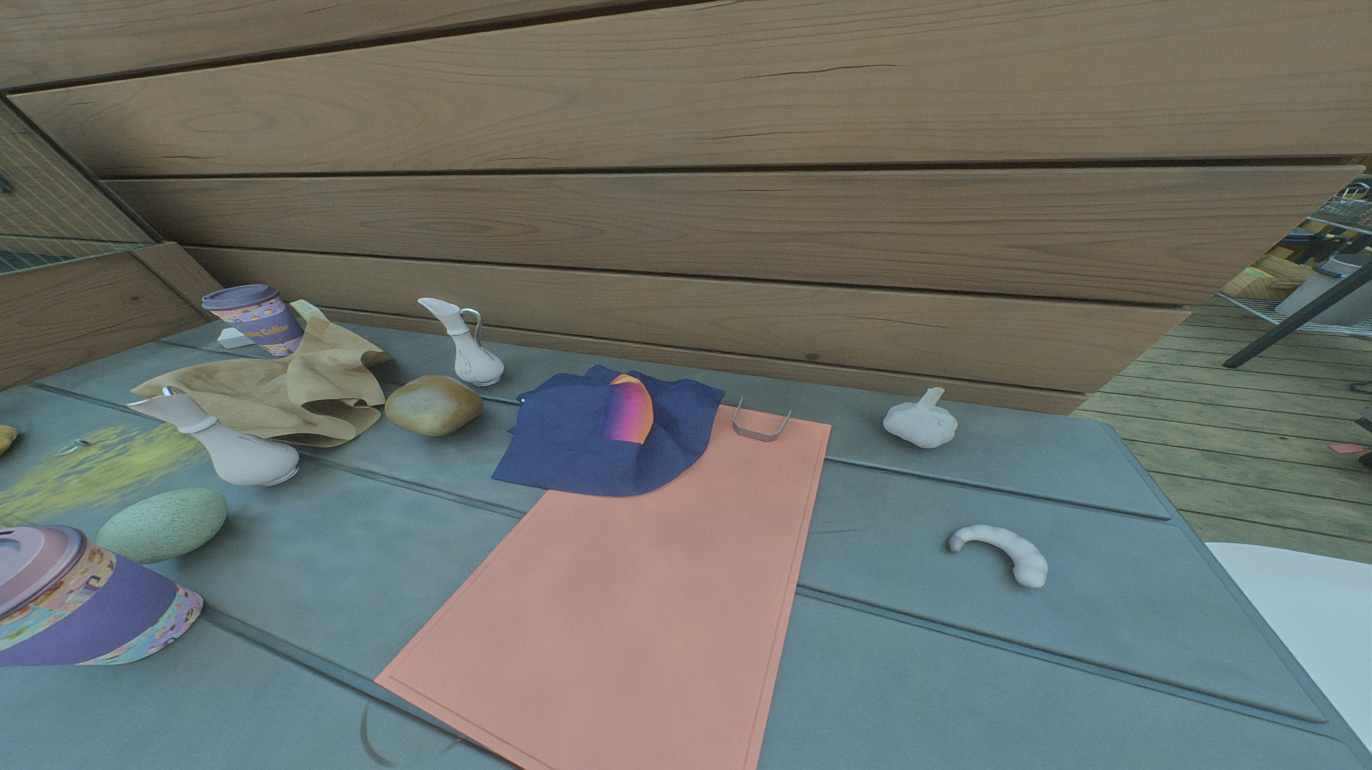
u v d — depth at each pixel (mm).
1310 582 393
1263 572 406
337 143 517
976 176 349
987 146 332
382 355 522
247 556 314
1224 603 254
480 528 326
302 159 553
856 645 243
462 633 257
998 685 223
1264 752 196
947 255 403
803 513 322
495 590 280
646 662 239
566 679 233
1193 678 222
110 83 553
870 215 396
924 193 369
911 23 293
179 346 655
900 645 242
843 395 456
